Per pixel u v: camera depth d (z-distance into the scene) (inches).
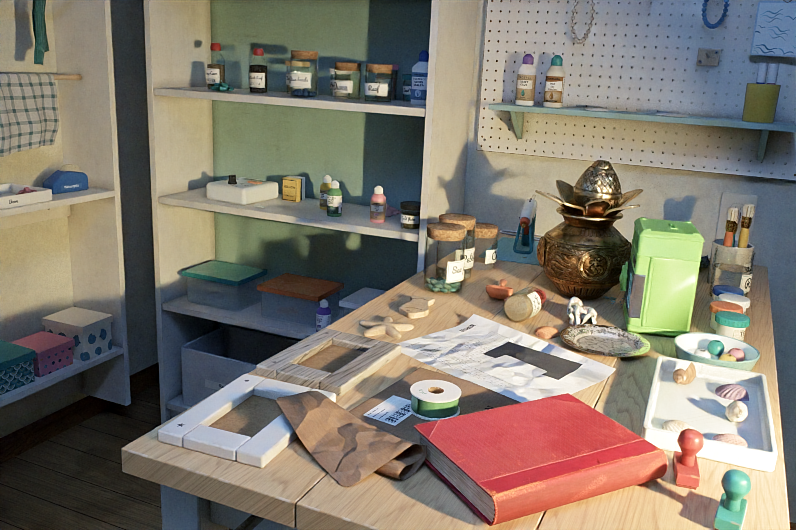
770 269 74.60
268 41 90.90
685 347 50.32
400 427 37.78
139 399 106.01
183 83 90.84
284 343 98.91
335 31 87.03
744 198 73.95
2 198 75.19
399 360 46.58
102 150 87.44
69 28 85.38
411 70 84.32
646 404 42.14
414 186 87.33
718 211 75.36
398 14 83.47
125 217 101.09
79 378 97.08
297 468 33.89
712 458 36.25
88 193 85.41
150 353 109.72
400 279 90.81
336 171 91.08
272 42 90.71
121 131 98.13
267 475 33.21
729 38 70.78
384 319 52.51
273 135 93.58
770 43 68.43
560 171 80.91
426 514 30.93
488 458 32.43
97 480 85.84
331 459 34.13
